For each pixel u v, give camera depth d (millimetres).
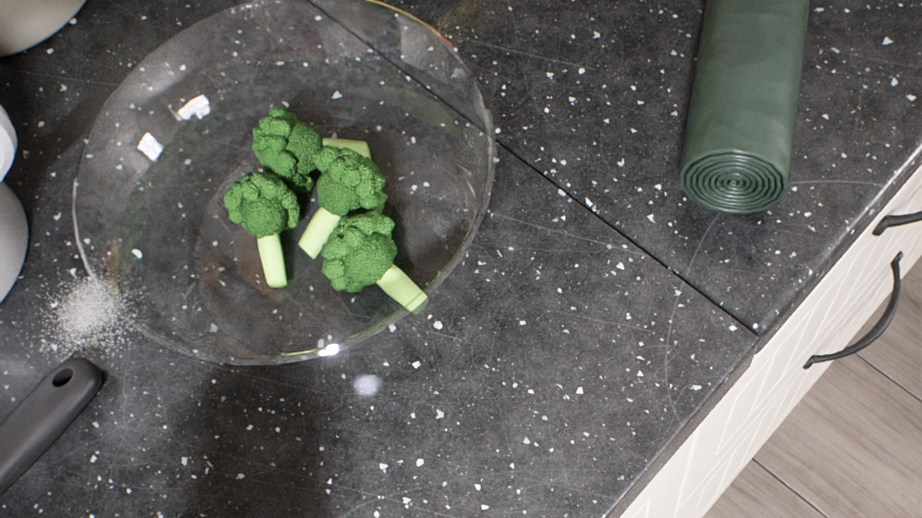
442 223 449
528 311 431
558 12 487
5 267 440
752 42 409
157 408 425
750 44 409
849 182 444
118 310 443
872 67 465
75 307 445
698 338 422
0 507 414
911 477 1318
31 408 410
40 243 458
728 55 411
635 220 444
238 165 467
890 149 449
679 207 445
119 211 461
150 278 448
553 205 449
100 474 416
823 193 443
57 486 415
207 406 424
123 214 461
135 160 471
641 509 630
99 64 493
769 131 397
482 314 432
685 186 424
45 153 476
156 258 451
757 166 399
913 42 468
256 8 499
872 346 1386
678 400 412
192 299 443
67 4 495
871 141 451
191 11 501
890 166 446
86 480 416
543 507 400
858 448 1336
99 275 450
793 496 1318
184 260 450
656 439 407
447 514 401
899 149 448
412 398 420
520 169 457
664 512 762
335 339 432
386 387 422
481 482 405
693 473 746
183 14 501
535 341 426
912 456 1328
